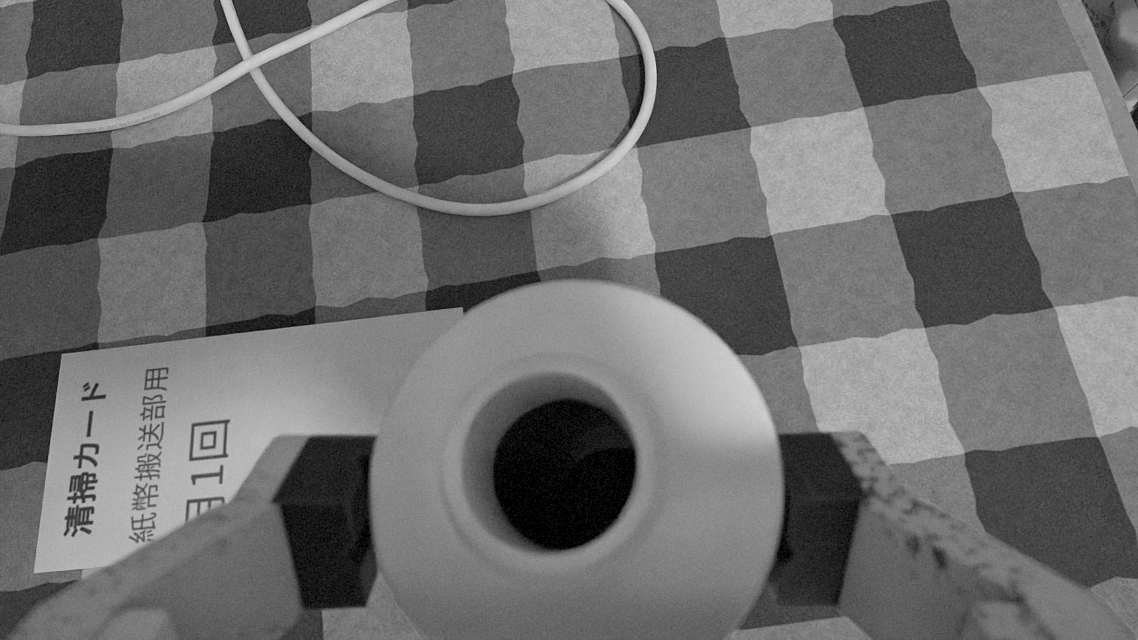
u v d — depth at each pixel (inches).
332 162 10.35
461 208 9.80
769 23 10.47
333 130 10.71
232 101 11.06
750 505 3.25
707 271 9.47
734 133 9.91
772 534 3.24
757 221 9.59
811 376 8.93
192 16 11.63
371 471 3.52
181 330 10.01
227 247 10.23
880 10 10.34
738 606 3.16
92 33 11.67
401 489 3.42
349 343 9.65
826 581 3.56
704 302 9.35
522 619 3.16
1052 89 9.59
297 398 9.50
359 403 9.39
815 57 10.22
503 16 10.90
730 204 9.69
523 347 3.52
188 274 10.22
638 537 2.63
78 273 10.33
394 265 9.95
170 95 11.21
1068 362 8.66
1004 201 9.32
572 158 9.93
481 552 2.61
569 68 10.51
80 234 10.49
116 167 10.90
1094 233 9.08
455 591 3.24
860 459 3.61
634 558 3.16
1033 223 9.20
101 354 9.99
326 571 3.50
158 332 10.04
